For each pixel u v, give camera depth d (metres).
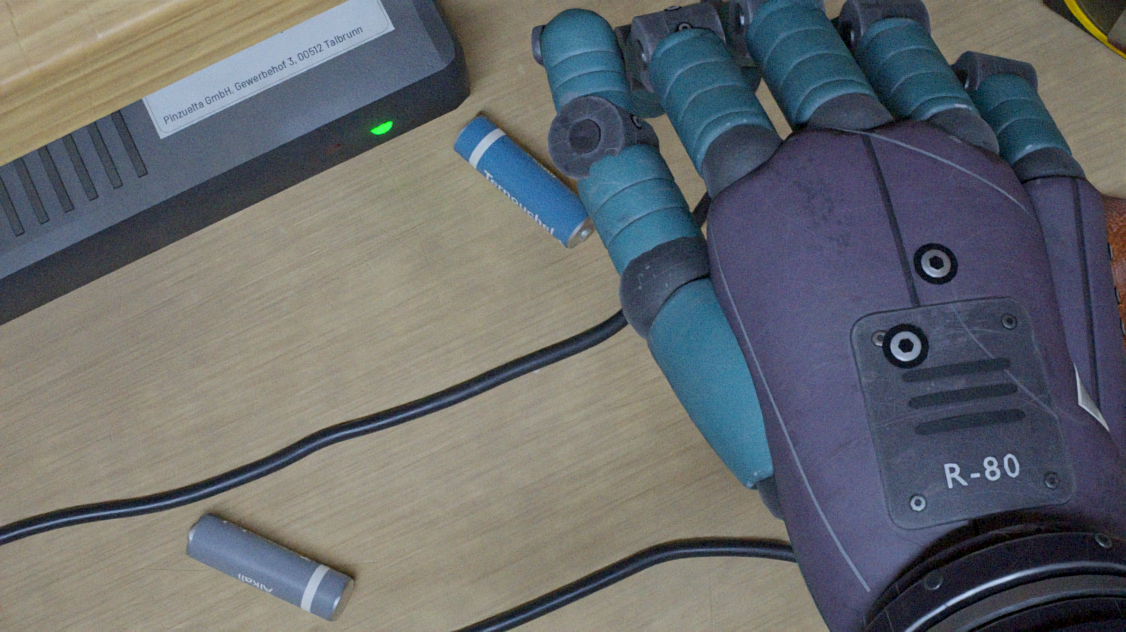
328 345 0.728
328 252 0.737
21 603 0.709
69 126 0.276
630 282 0.456
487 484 0.714
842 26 0.495
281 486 0.716
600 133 0.467
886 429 0.416
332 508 0.714
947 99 0.458
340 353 0.727
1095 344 0.437
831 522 0.417
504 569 0.706
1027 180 0.455
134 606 0.707
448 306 0.730
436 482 0.715
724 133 0.449
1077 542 0.395
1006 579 0.390
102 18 0.262
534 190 0.724
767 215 0.435
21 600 0.709
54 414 0.725
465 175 0.742
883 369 0.420
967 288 0.428
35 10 0.262
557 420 0.719
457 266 0.734
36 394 0.727
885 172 0.437
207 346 0.730
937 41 0.748
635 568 0.700
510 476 0.714
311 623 0.704
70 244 0.695
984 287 0.429
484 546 0.709
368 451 0.718
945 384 0.419
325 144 0.709
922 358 0.420
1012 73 0.484
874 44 0.480
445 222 0.738
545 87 0.749
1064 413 0.423
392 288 0.732
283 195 0.742
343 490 0.715
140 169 0.697
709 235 0.445
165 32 0.266
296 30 0.706
